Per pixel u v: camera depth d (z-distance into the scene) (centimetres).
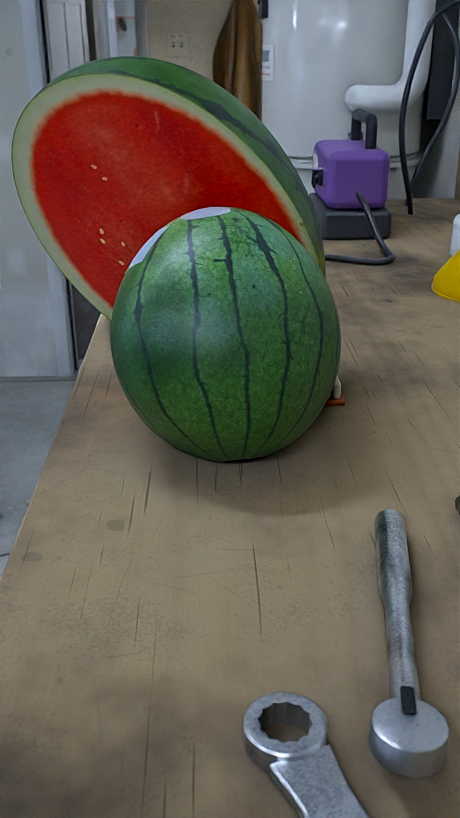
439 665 39.6
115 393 71.3
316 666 39.6
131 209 64.2
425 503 53.6
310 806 31.3
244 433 53.9
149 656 40.3
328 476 57.1
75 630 42.1
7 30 268.8
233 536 50.1
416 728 32.8
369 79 162.7
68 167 62.7
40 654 40.5
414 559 47.8
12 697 37.8
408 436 62.9
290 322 52.4
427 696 37.7
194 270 52.1
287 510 52.9
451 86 172.1
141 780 33.5
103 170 62.0
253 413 52.9
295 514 52.5
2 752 34.9
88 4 853.3
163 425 55.1
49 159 62.6
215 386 51.7
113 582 45.9
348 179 124.2
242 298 51.5
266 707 35.5
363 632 41.8
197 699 37.6
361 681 38.6
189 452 57.5
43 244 70.0
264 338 51.6
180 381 52.0
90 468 58.5
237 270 52.1
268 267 52.8
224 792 32.9
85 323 381.3
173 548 49.0
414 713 33.4
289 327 52.3
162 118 57.1
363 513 52.5
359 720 36.4
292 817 31.9
